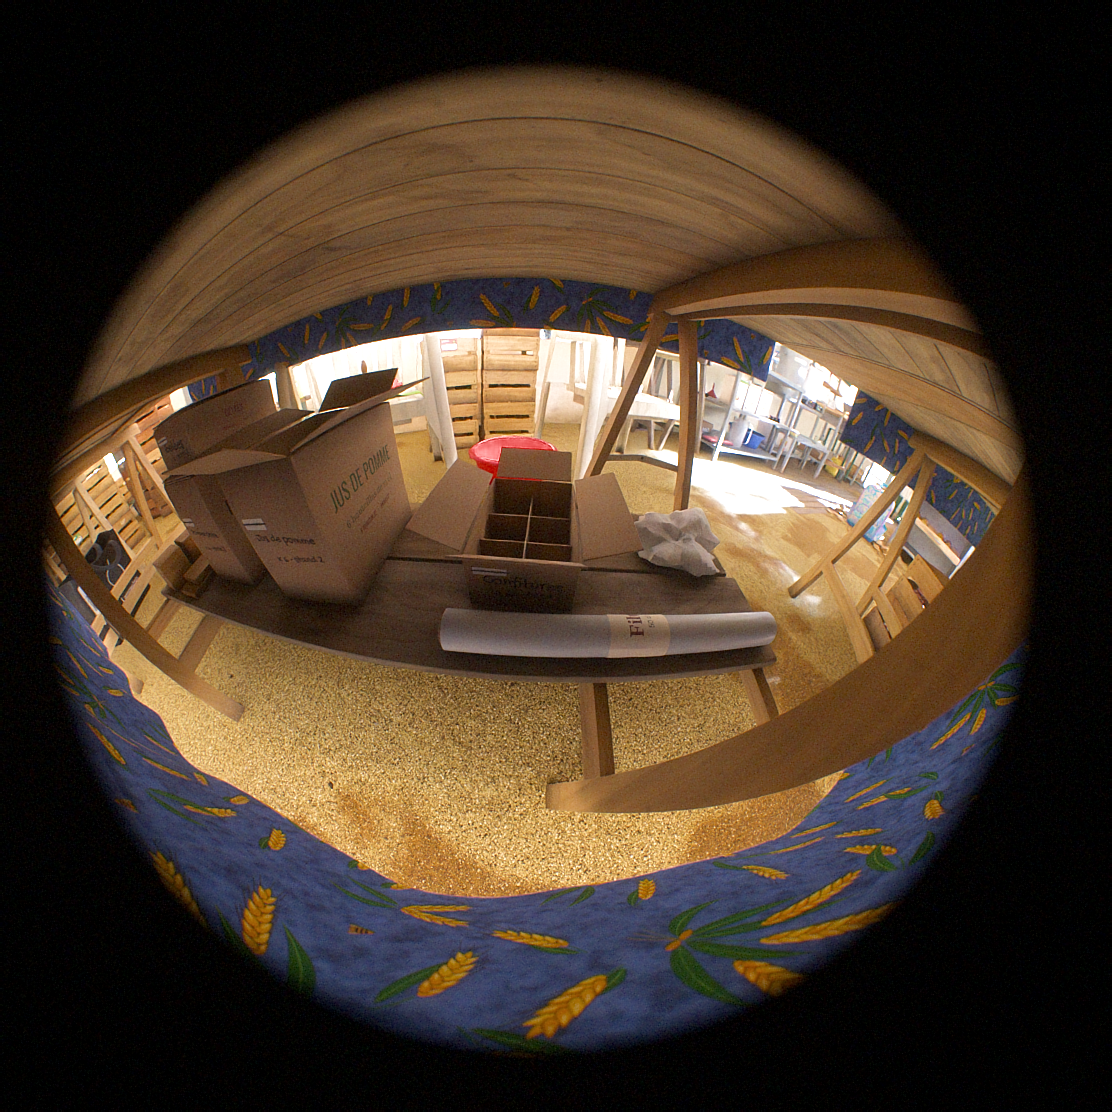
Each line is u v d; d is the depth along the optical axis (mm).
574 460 1463
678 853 278
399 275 307
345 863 119
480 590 398
